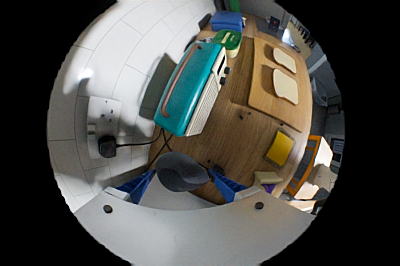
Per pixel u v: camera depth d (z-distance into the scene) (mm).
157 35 139
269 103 179
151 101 268
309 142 546
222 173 220
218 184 94
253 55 193
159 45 171
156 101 289
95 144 100
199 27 237
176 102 152
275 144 182
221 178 98
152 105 280
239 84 226
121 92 155
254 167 213
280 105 165
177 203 205
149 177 93
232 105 237
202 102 161
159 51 187
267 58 161
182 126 152
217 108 252
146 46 140
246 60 209
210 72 144
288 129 170
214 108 255
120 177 212
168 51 215
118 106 139
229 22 149
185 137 288
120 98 160
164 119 161
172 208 179
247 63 209
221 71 174
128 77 153
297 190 157
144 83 210
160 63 220
